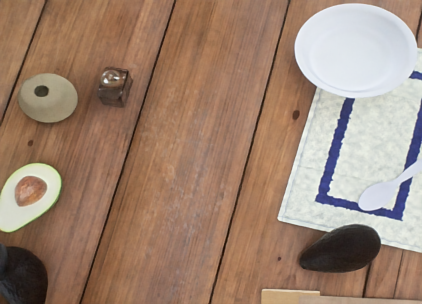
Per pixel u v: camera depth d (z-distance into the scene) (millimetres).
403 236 880
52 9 982
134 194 905
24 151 924
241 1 980
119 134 929
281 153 918
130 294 870
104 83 877
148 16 976
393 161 907
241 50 959
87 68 956
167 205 900
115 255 884
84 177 913
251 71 950
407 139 915
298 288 869
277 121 930
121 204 902
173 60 957
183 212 898
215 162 915
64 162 919
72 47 965
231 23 971
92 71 955
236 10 976
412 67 894
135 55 960
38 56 962
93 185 910
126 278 875
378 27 934
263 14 974
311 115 927
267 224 892
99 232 893
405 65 902
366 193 891
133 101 941
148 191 906
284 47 960
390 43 934
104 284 874
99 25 974
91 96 944
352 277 871
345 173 904
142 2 983
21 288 820
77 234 892
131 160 918
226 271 876
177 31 969
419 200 893
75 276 878
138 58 959
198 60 956
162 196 904
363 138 917
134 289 871
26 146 926
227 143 922
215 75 949
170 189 906
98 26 973
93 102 942
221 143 922
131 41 966
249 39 963
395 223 885
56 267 881
